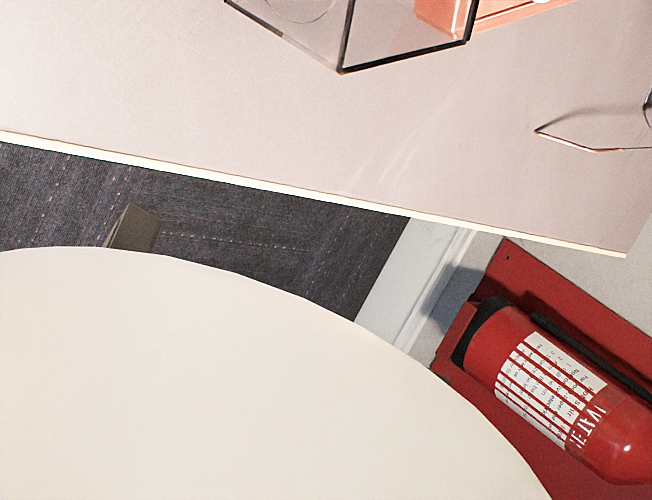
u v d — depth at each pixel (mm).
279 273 2208
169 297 81
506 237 2307
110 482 61
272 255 2160
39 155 1631
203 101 505
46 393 68
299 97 549
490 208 742
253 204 2037
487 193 728
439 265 2377
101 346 73
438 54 609
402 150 635
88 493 60
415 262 2413
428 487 75
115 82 464
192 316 79
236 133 532
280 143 559
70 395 68
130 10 448
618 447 1928
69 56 439
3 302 77
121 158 491
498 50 647
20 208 1660
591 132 784
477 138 683
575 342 2073
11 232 1673
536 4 596
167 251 1944
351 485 70
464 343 2130
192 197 1914
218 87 507
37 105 442
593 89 752
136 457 64
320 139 579
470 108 660
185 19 471
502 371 2078
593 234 881
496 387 2100
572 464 2163
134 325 76
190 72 490
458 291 2367
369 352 86
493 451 87
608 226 893
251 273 2145
